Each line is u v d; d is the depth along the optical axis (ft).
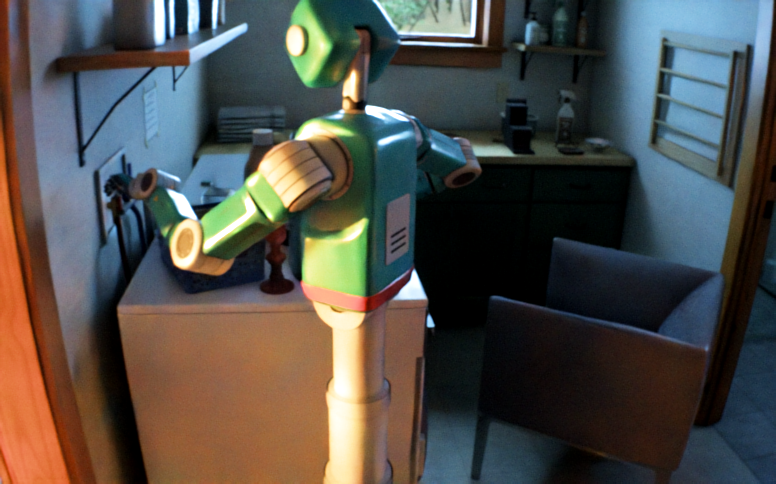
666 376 6.063
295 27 3.202
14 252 3.241
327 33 3.116
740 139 7.716
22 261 3.286
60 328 3.741
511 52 11.669
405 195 3.539
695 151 8.771
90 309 4.570
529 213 10.657
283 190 2.991
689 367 5.932
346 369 3.794
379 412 3.890
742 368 10.135
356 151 3.201
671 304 7.646
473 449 8.203
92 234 4.669
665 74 9.439
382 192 3.309
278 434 4.954
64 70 3.793
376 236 3.344
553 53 11.786
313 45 3.173
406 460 5.223
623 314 7.930
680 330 6.503
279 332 4.650
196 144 9.861
